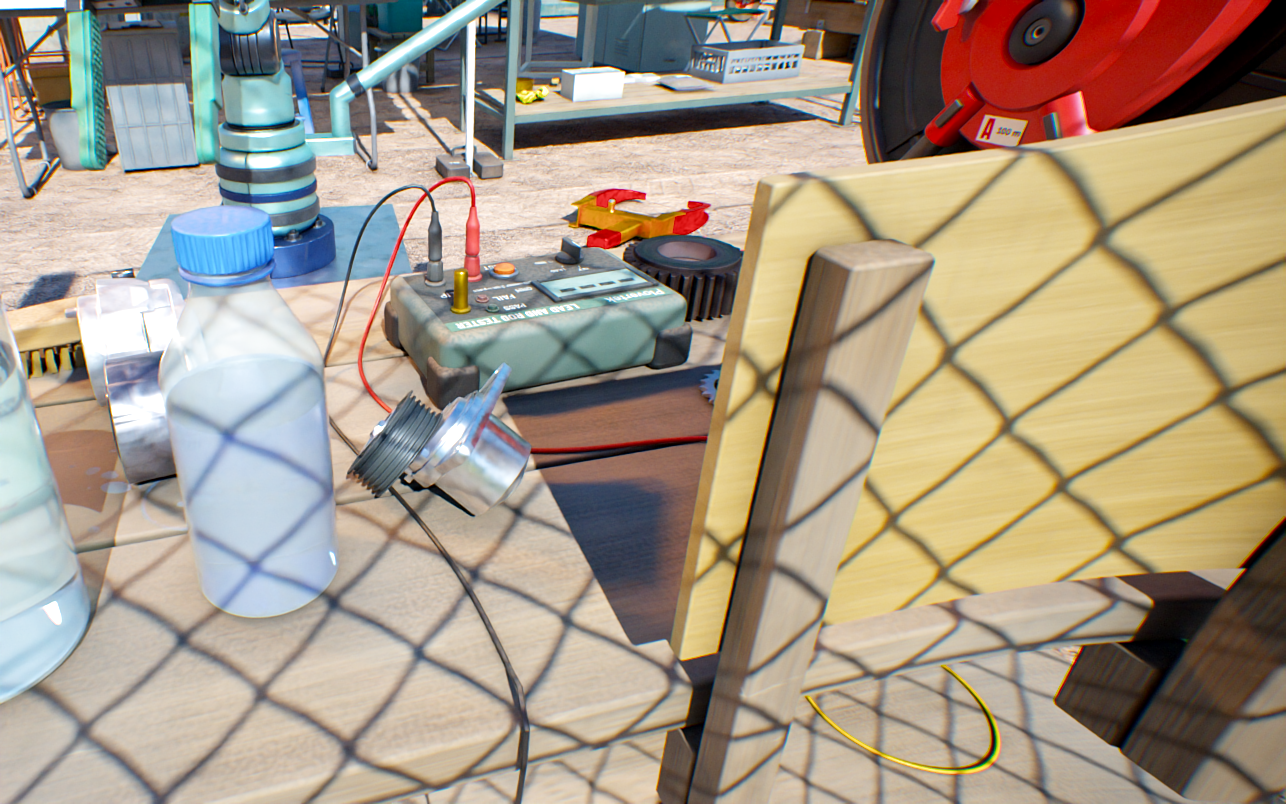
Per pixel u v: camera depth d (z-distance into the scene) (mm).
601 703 332
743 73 3970
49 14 2925
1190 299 281
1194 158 252
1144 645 400
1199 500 335
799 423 249
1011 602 378
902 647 363
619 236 2498
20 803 301
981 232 248
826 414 242
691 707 345
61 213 3056
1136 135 245
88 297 519
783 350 250
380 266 1126
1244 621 363
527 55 4866
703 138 3870
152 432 433
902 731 736
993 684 782
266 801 303
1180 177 255
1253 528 348
